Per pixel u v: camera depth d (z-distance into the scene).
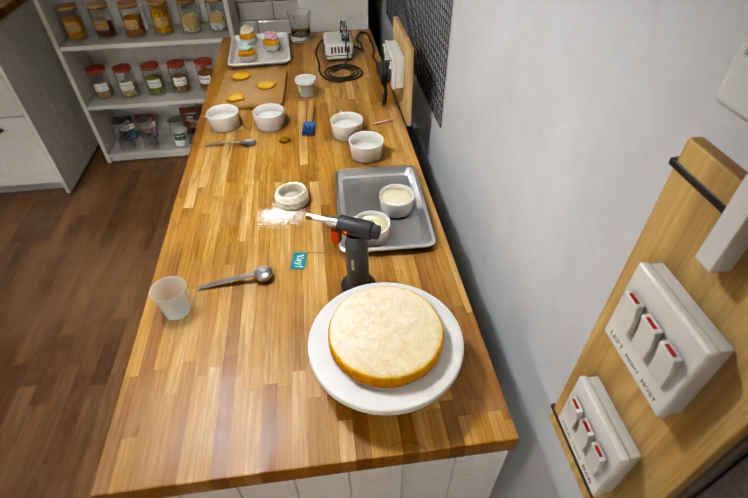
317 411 0.719
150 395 0.742
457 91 1.102
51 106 2.585
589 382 0.466
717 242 0.292
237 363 0.783
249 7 2.693
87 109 2.683
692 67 0.406
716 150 0.314
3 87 2.262
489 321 1.034
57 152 2.599
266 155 1.250
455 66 1.098
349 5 1.939
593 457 0.450
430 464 0.735
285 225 1.039
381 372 0.654
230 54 1.719
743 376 0.301
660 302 0.342
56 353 1.902
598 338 0.467
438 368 0.690
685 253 0.341
